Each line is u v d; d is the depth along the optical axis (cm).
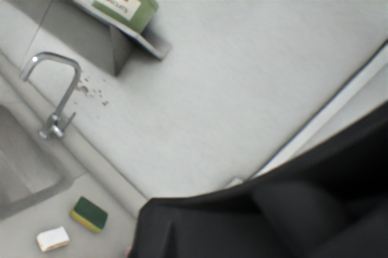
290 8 44.2
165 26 59.9
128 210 69.4
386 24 35.9
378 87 37.6
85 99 76.1
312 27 42.5
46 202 53.3
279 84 47.2
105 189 72.2
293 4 43.8
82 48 74.9
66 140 79.7
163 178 64.4
